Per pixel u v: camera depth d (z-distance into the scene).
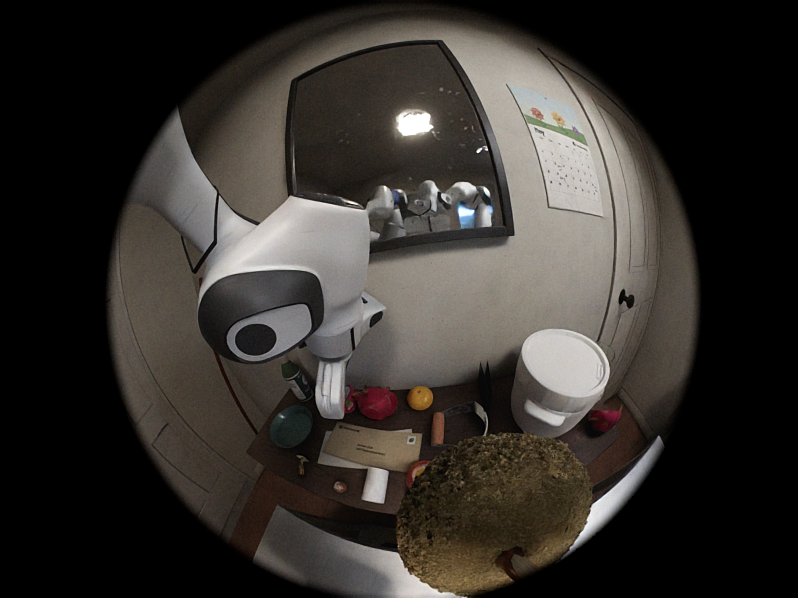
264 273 0.085
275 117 0.217
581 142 0.153
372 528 0.285
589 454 0.105
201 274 0.456
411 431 0.343
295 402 0.456
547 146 0.205
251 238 0.082
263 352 0.096
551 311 0.367
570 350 0.234
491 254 0.340
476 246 0.338
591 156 0.160
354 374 0.506
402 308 0.407
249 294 0.076
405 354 0.455
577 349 0.226
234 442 0.492
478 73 0.139
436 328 0.417
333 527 0.172
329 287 0.133
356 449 0.301
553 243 0.305
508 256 0.336
